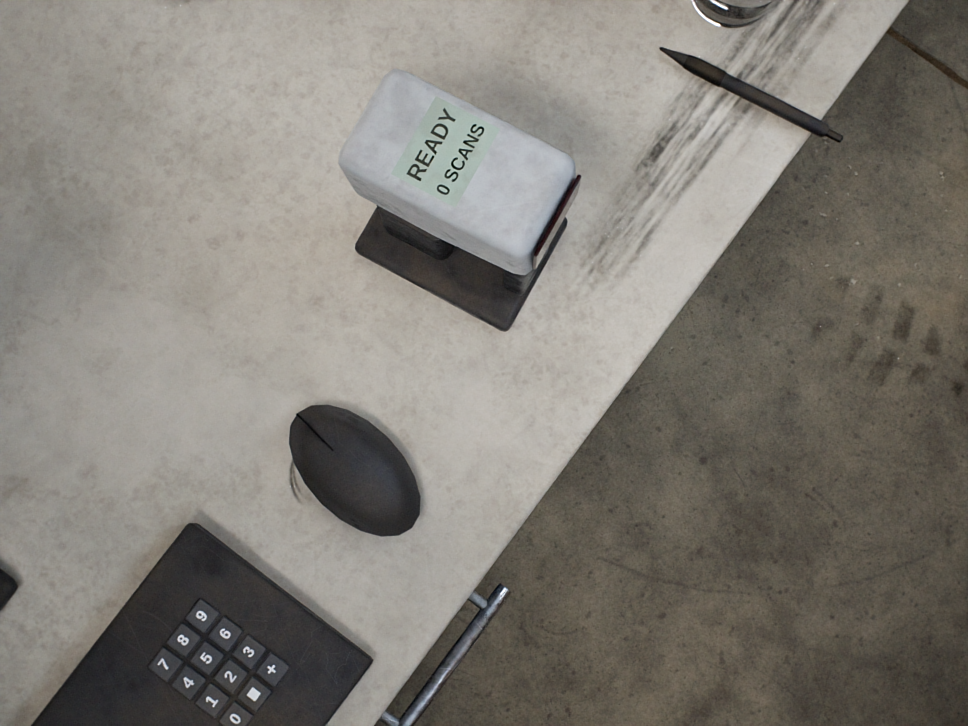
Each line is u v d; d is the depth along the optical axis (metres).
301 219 0.873
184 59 0.890
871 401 1.880
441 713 1.816
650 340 0.860
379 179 0.689
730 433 1.874
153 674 0.810
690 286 0.866
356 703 0.826
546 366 0.858
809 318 1.898
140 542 0.841
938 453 1.869
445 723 1.814
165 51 0.891
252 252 0.870
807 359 1.889
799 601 1.838
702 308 1.901
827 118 1.943
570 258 0.869
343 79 0.888
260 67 0.889
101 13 0.895
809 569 1.845
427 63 0.889
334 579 0.838
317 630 0.817
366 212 0.874
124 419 0.853
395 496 0.816
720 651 1.828
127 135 0.882
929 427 1.874
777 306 1.901
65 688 0.807
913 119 1.943
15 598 0.836
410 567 0.839
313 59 0.890
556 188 0.685
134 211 0.874
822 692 1.820
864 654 1.827
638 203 0.874
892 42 1.961
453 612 0.835
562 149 0.880
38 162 0.879
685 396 1.882
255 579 0.819
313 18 0.894
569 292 0.865
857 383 1.884
